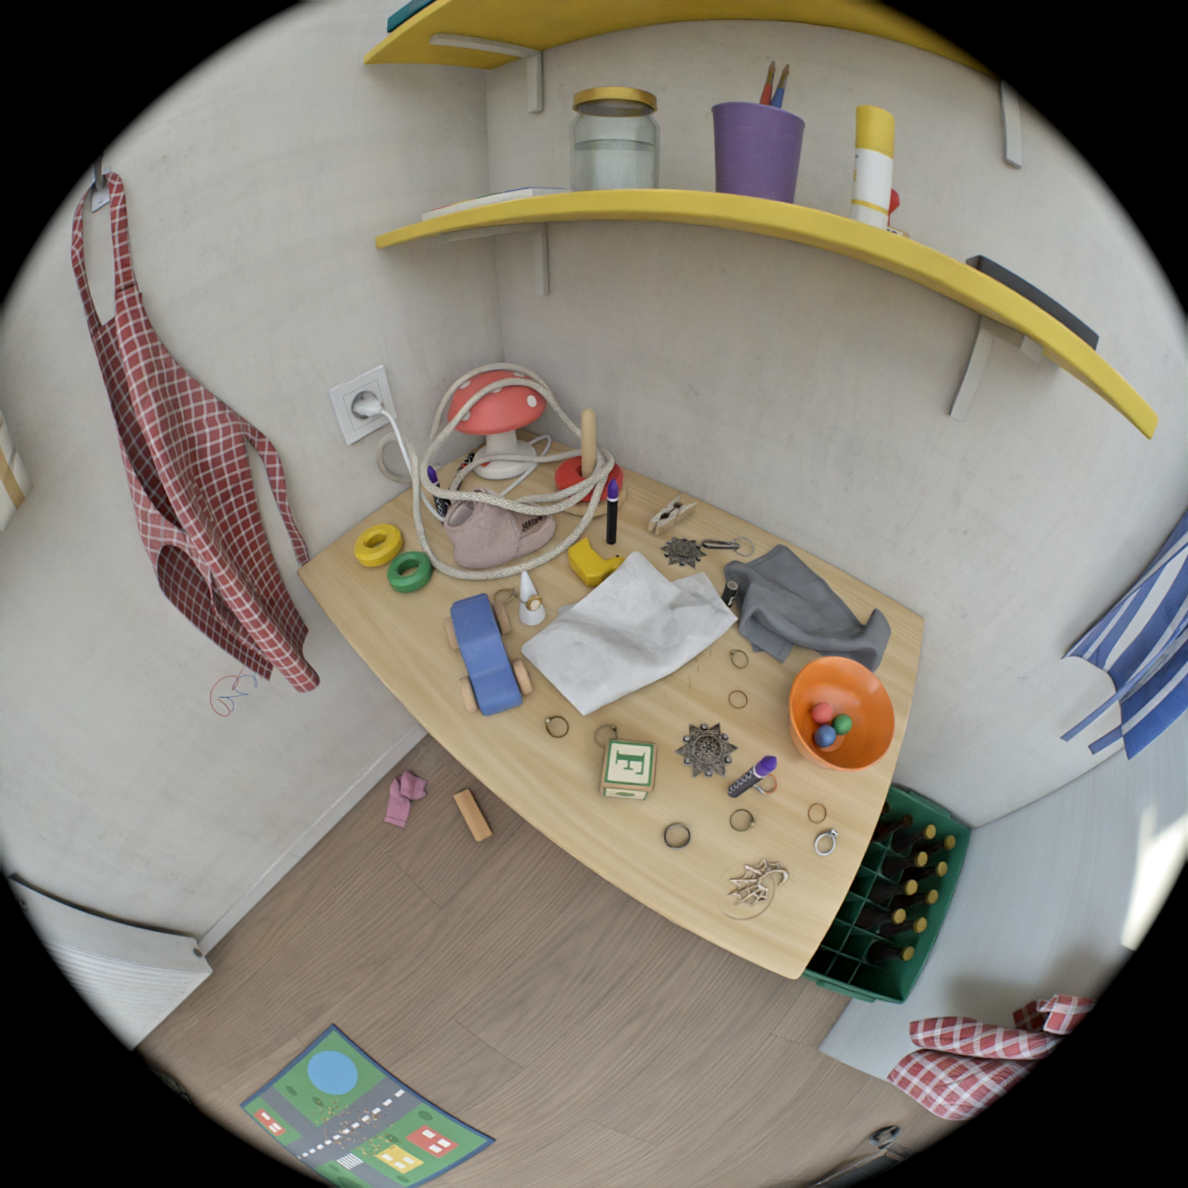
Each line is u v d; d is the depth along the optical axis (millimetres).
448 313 485
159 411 207
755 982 535
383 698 763
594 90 144
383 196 295
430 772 875
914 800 571
